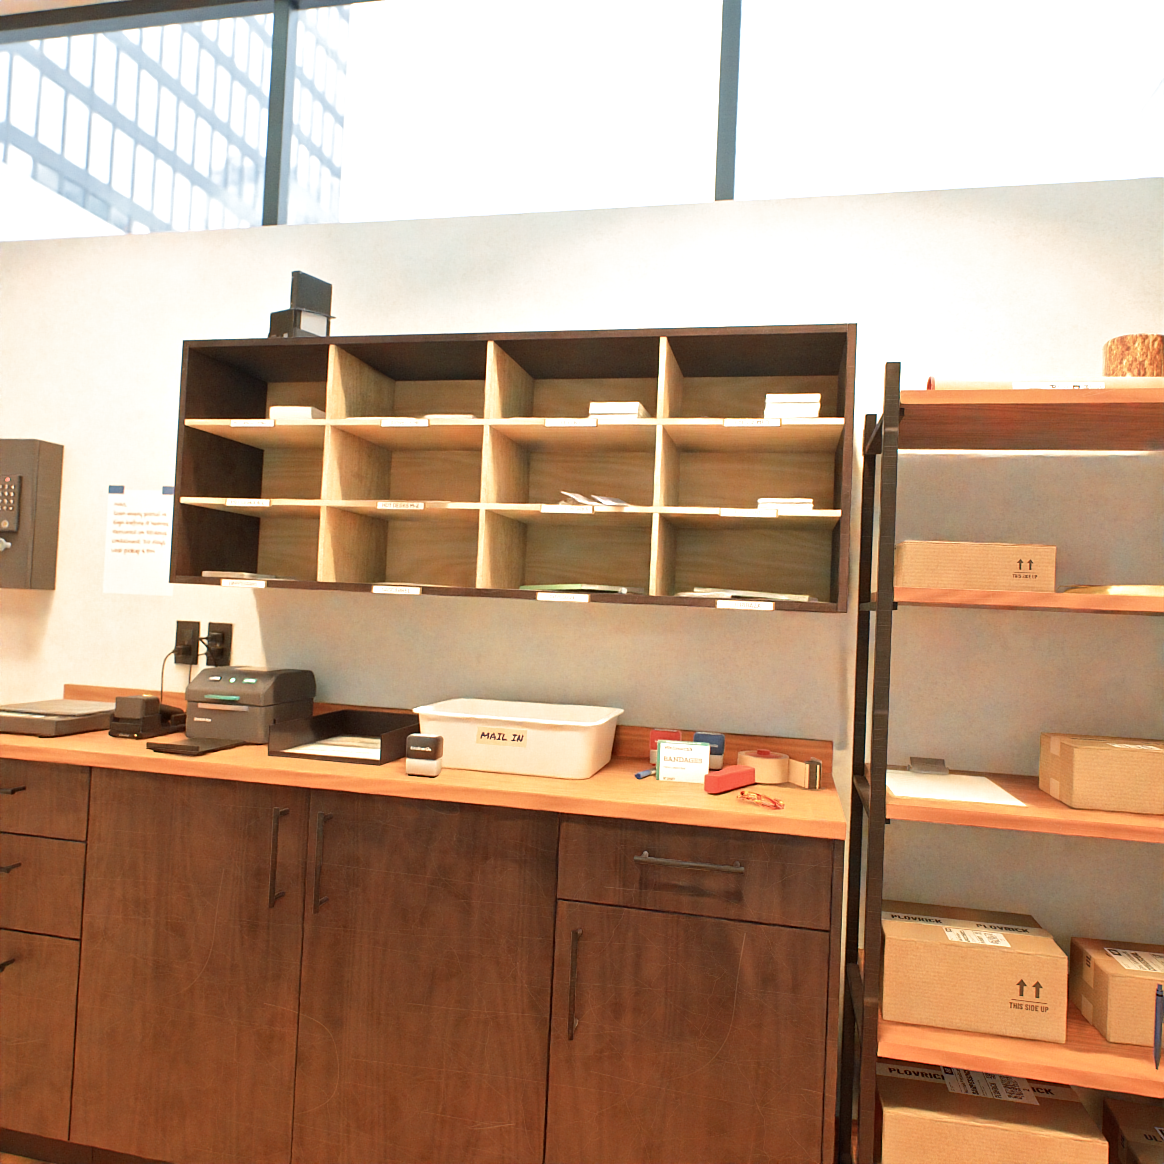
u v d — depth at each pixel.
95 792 1.864
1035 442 1.832
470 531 2.201
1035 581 1.615
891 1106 1.587
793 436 1.847
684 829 1.594
